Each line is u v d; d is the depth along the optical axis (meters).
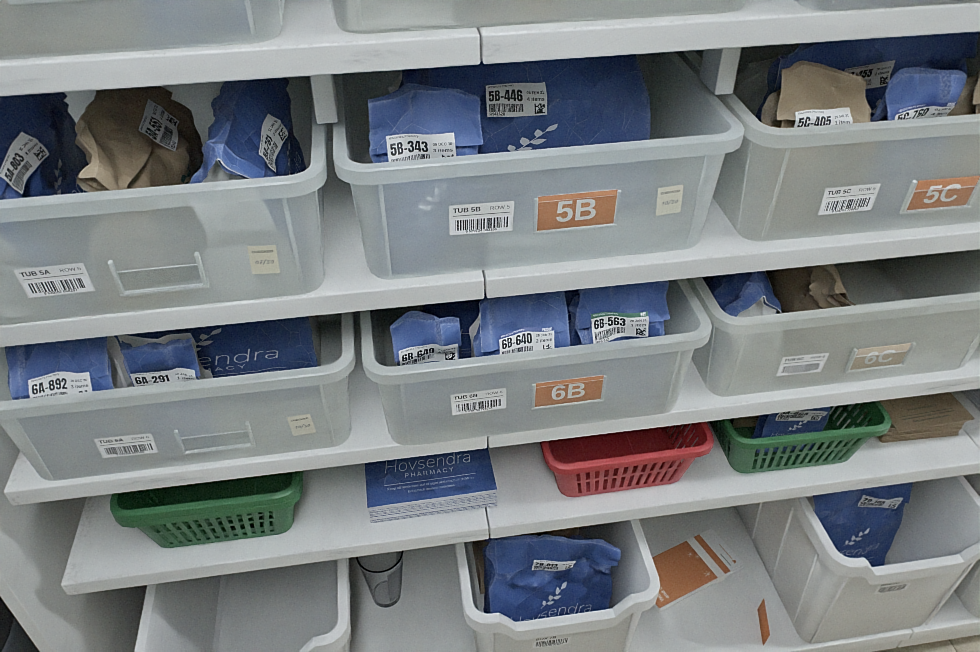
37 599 1.126
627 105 0.949
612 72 0.943
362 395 1.099
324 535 1.160
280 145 0.868
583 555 1.328
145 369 0.925
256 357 1.080
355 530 1.167
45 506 1.179
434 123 0.814
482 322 0.962
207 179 0.794
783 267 0.939
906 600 1.420
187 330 1.040
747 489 1.219
